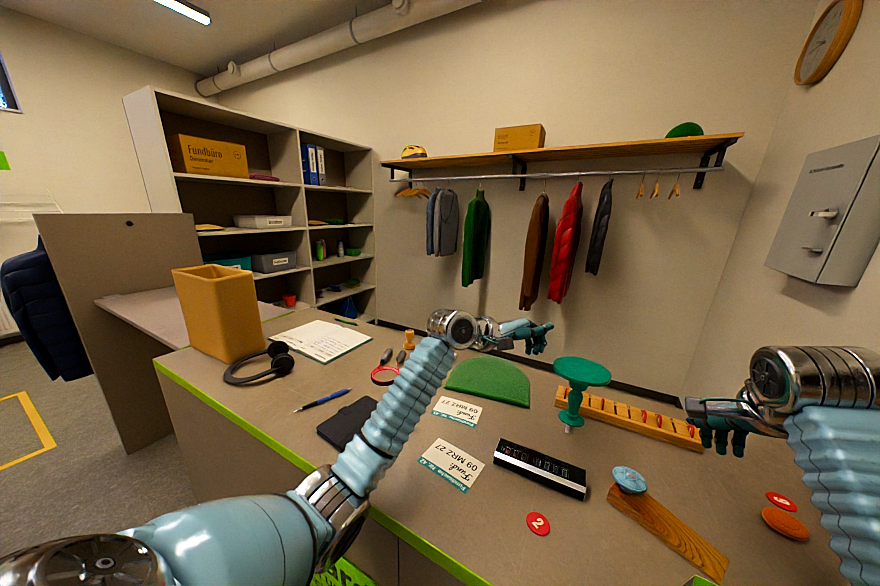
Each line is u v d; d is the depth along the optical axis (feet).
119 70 10.417
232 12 8.380
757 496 1.587
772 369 0.944
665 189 6.151
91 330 4.668
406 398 1.422
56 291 4.812
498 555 1.293
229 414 2.191
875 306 2.758
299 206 7.895
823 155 3.360
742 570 1.256
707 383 5.711
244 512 0.828
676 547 1.311
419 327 10.553
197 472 3.113
